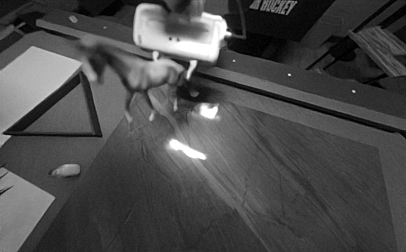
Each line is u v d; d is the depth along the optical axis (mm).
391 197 309
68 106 430
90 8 1523
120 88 456
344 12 1344
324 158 347
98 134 367
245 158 350
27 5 619
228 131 383
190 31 208
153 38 217
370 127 381
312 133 376
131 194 320
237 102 424
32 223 300
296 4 785
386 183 321
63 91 436
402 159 343
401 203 303
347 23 1412
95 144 375
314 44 1519
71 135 373
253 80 412
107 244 282
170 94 441
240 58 452
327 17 1371
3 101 442
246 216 298
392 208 300
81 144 375
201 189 322
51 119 411
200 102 426
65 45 557
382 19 1291
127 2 1194
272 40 1078
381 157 346
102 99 439
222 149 361
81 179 336
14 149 373
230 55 459
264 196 313
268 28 961
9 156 365
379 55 653
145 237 285
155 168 344
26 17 608
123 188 326
